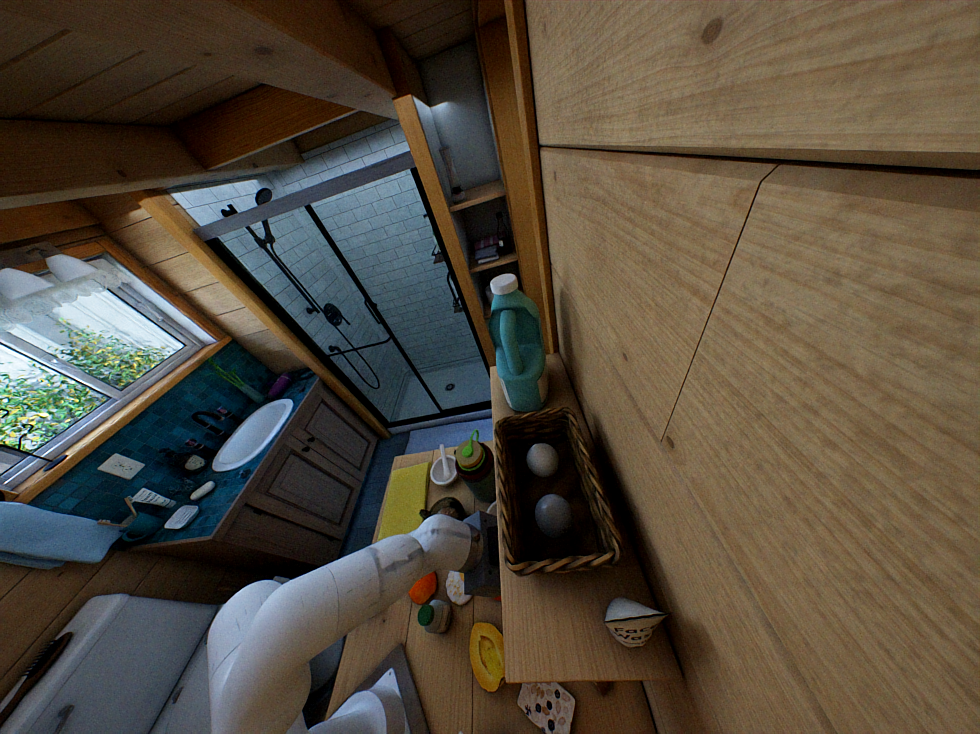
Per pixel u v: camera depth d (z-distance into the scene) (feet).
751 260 0.274
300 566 4.693
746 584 0.408
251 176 4.724
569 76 0.642
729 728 0.556
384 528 2.534
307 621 0.856
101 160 2.329
